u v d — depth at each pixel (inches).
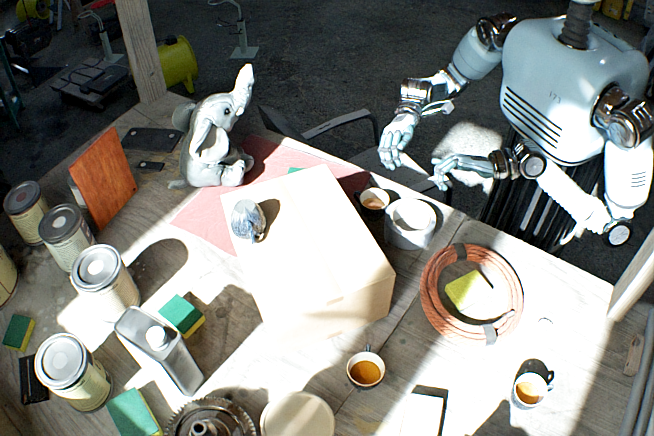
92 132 119.17
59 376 26.68
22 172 109.59
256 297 33.27
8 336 32.58
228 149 42.22
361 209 40.61
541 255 38.27
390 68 134.33
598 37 35.27
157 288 37.28
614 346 31.53
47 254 39.85
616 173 33.88
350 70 133.74
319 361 32.78
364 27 154.29
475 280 35.83
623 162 32.71
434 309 34.19
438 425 27.93
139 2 46.78
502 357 32.10
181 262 39.07
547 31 35.70
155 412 29.96
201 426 26.05
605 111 32.43
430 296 35.19
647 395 27.42
